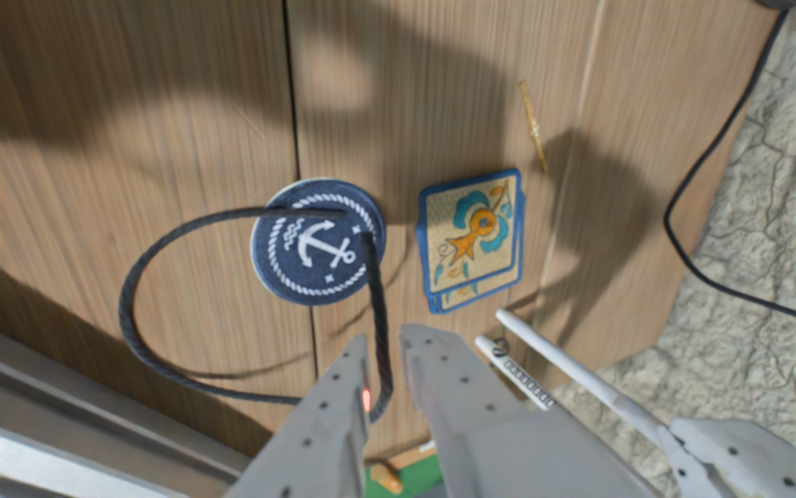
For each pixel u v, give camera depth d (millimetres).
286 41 151
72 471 126
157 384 169
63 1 111
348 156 170
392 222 194
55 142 122
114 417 150
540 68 199
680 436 98
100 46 119
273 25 137
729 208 343
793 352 316
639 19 218
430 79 173
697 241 378
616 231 291
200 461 176
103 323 150
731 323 359
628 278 327
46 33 112
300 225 170
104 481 133
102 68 121
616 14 209
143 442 159
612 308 335
